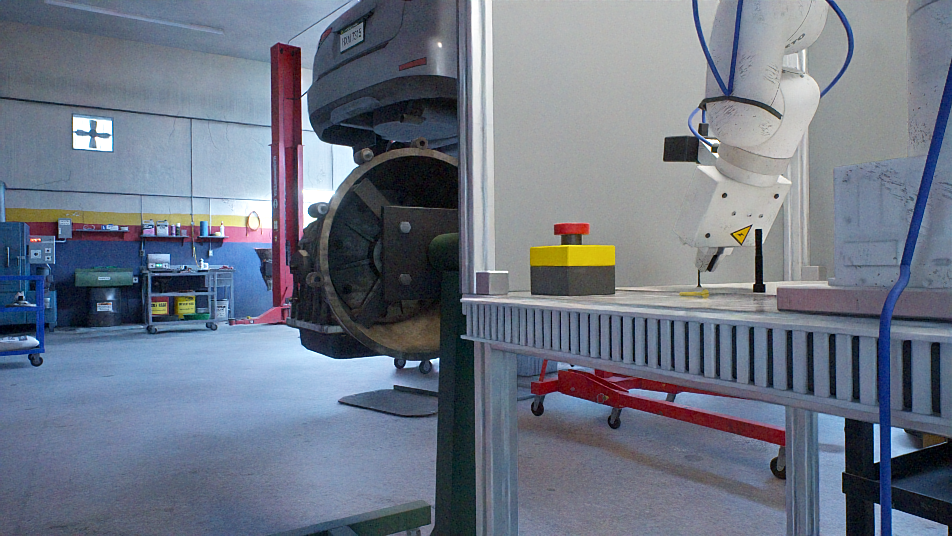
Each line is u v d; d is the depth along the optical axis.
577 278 0.662
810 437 1.062
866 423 1.146
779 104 0.628
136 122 10.793
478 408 0.743
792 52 0.662
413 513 1.899
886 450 0.297
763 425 2.651
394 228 1.194
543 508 2.305
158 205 10.967
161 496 2.473
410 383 4.826
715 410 3.818
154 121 10.941
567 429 3.415
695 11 0.562
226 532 2.127
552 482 2.581
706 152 0.771
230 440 3.273
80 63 10.364
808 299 0.400
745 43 0.612
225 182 11.557
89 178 10.423
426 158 1.328
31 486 2.606
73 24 10.023
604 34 0.877
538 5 0.817
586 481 2.588
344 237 1.377
